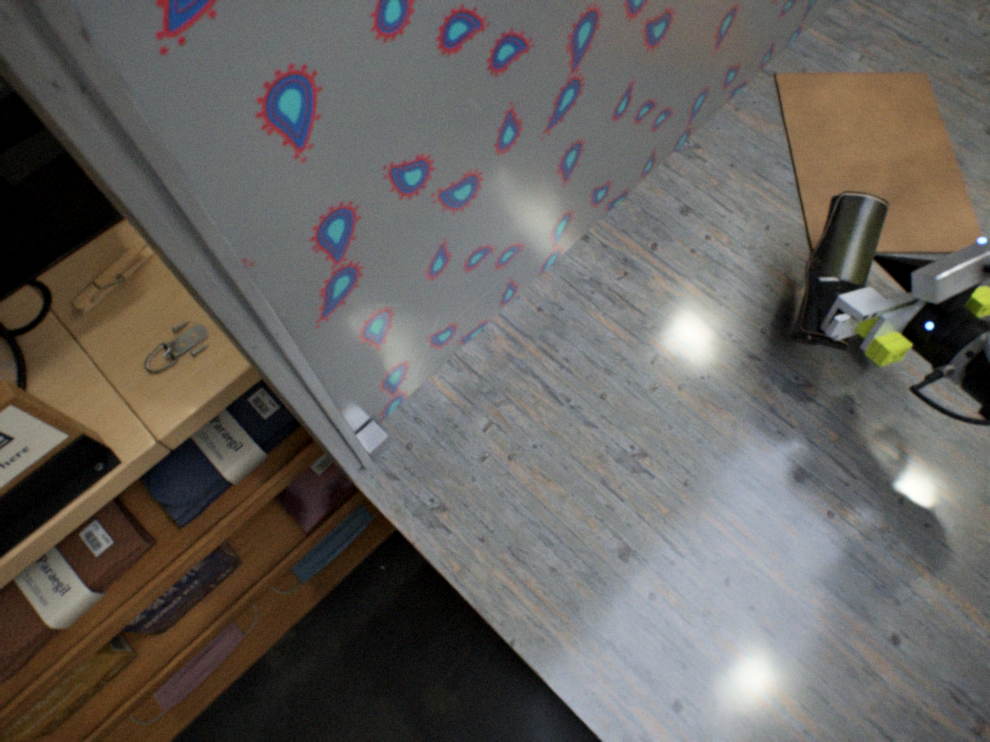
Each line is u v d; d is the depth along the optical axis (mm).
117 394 583
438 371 773
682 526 697
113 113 261
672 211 859
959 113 917
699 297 807
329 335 547
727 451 729
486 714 1277
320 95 374
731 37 783
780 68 957
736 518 699
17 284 623
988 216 848
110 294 623
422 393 762
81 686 906
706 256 830
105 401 579
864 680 635
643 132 771
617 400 755
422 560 1395
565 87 571
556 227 762
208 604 1007
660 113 772
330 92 378
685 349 779
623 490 713
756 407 749
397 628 1342
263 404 820
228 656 1236
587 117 639
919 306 628
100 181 277
